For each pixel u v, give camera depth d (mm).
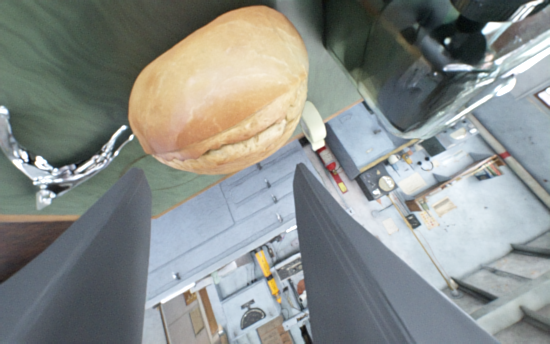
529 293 1352
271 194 1409
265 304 2051
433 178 2266
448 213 2152
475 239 2052
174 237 1479
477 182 2184
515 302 1351
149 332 2151
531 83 1714
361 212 2297
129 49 110
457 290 1873
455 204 2163
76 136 139
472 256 2019
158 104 95
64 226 1665
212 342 3024
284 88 104
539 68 1625
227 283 2334
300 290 2174
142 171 57
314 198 58
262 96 99
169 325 2508
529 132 1899
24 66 95
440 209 2171
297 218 73
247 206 1455
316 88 237
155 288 1409
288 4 132
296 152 1502
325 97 268
